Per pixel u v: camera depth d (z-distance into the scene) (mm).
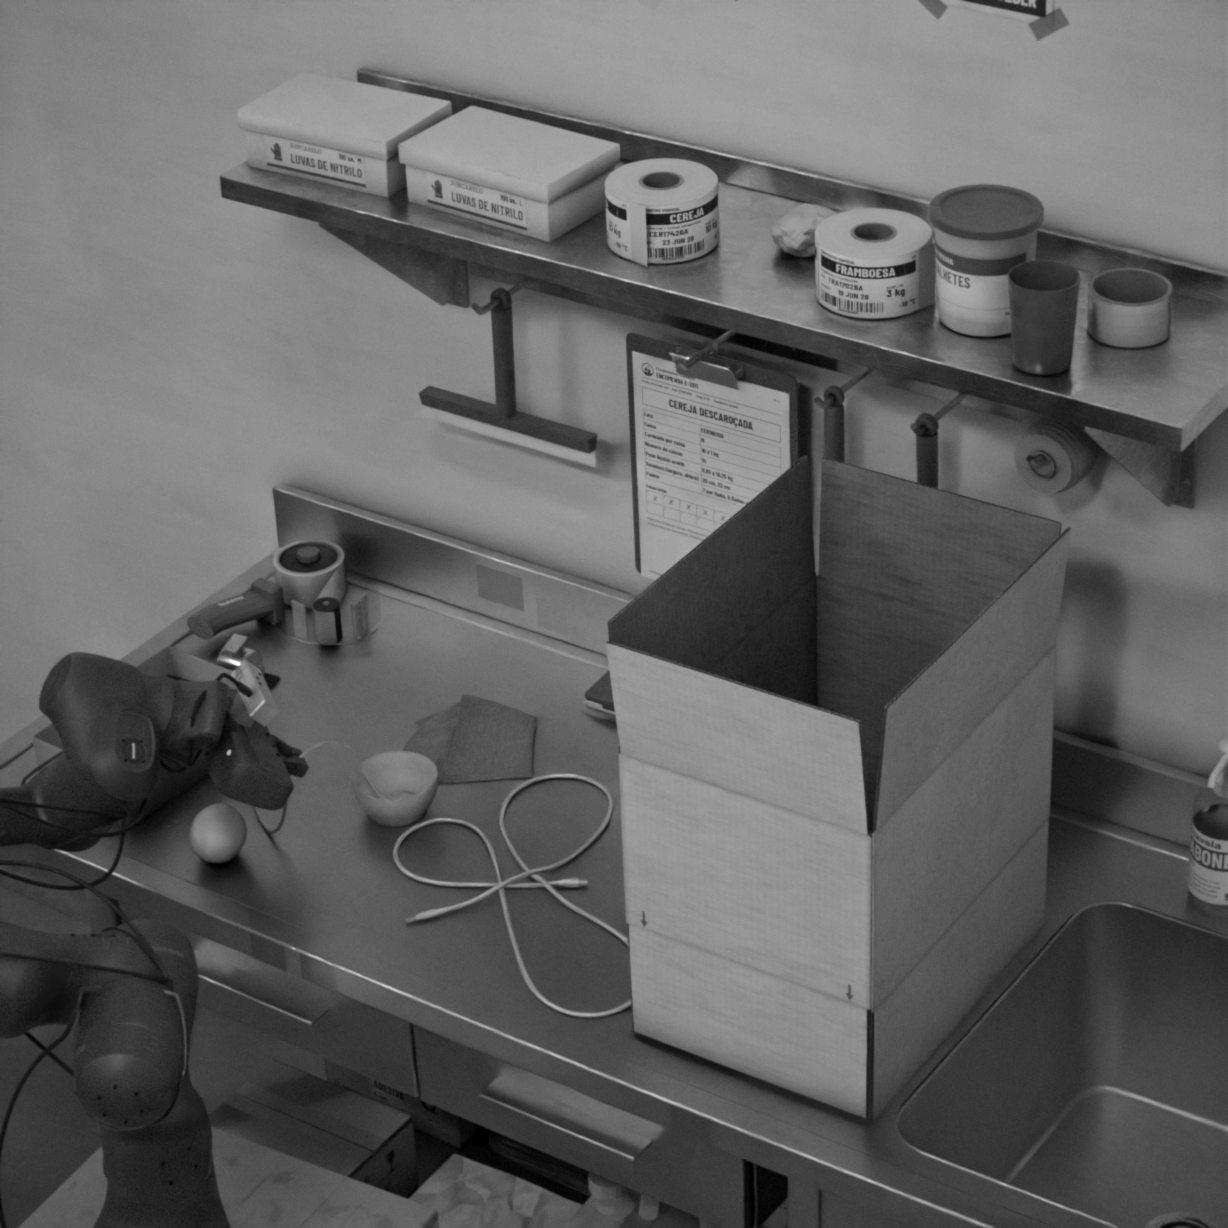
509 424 3890
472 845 3718
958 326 3288
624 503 3956
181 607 4530
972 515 3358
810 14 3471
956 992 3378
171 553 4490
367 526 4182
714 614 3332
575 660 4043
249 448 4299
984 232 3211
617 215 3452
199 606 4181
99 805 3500
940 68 3408
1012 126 3390
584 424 3935
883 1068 3265
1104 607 3609
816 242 3336
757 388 3676
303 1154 3944
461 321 3974
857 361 3301
